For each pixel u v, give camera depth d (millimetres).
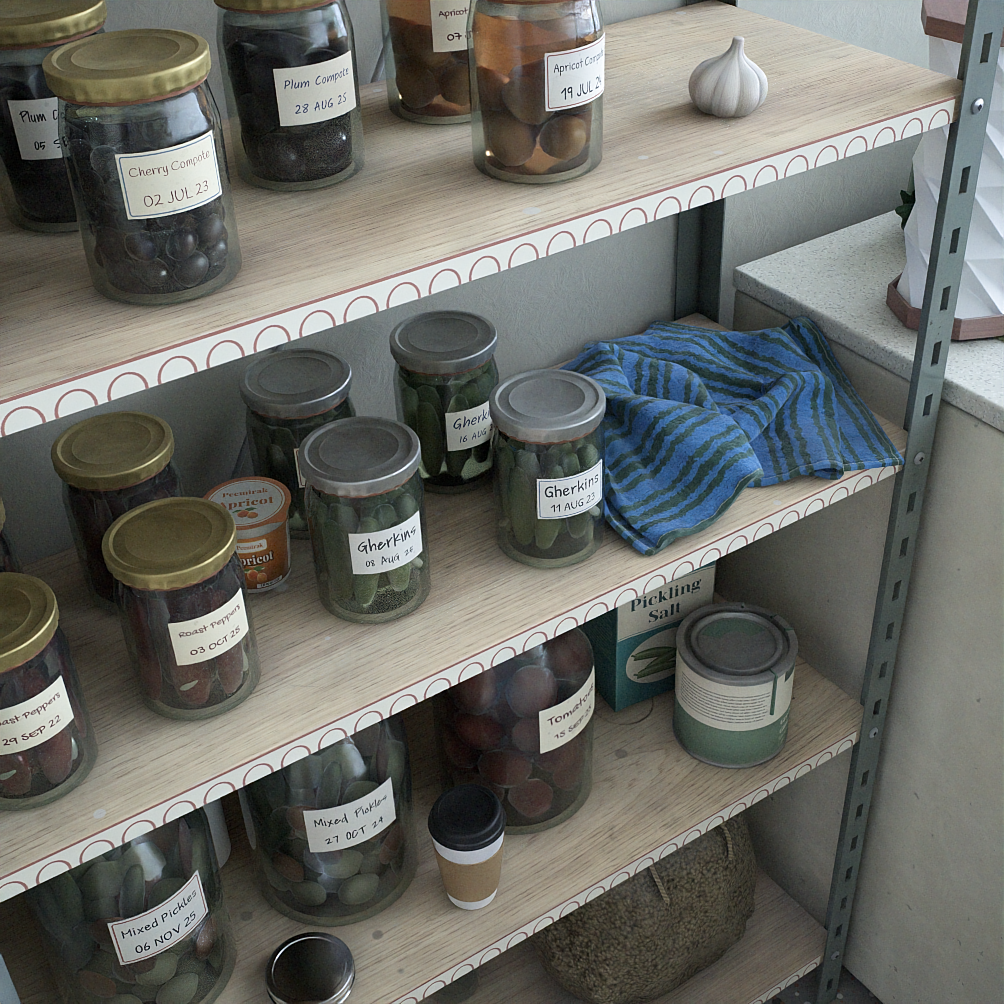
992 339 1222
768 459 1155
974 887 1381
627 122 969
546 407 1008
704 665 1285
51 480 1077
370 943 1177
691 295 1379
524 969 1569
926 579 1282
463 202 865
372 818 1132
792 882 1675
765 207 1388
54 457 975
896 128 972
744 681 1258
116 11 935
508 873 1233
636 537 1076
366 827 1132
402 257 803
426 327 1114
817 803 1568
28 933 1198
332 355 1079
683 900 1446
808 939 1588
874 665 1312
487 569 1061
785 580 1469
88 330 744
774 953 1574
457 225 837
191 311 757
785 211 1408
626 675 1372
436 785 1322
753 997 1528
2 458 1045
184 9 961
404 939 1179
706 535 1086
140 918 1027
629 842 1257
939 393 1154
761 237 1406
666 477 1107
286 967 1140
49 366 713
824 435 1160
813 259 1365
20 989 1151
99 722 939
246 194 889
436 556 1076
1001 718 1262
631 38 1126
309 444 977
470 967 1172
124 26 943
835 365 1272
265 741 918
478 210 854
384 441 978
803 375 1203
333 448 973
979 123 1014
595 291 1311
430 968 1154
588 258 1286
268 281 784
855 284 1318
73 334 741
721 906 1473
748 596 1539
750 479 1074
